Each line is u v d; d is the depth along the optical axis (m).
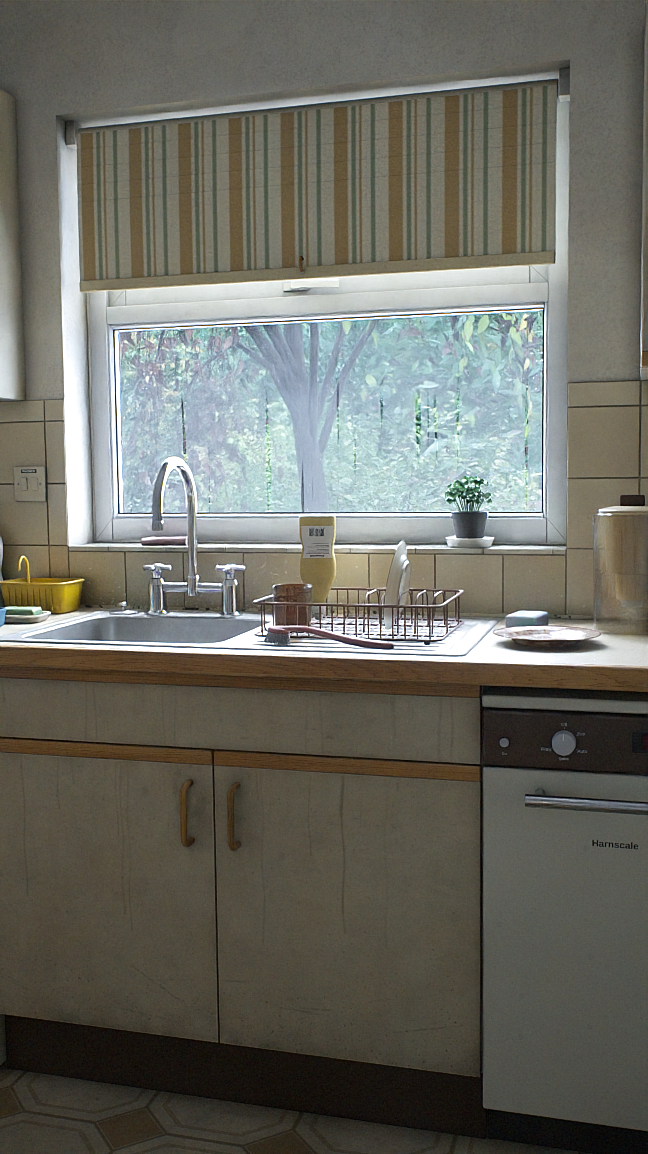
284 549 2.654
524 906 1.969
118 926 2.213
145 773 2.167
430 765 2.010
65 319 2.777
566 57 2.391
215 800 2.132
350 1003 2.095
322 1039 2.117
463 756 1.995
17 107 2.743
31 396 2.803
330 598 2.633
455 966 2.034
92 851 2.213
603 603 2.466
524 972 1.980
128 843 2.190
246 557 2.680
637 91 2.359
